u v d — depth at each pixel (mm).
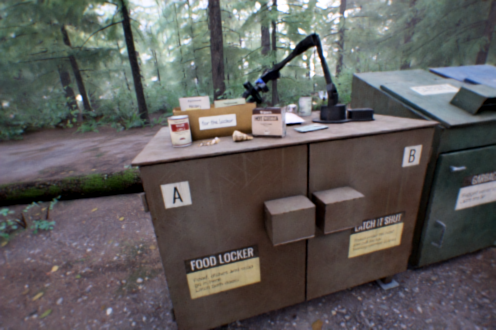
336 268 1047
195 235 814
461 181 1136
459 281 1251
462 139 1082
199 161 735
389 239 1075
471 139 1097
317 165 850
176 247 810
